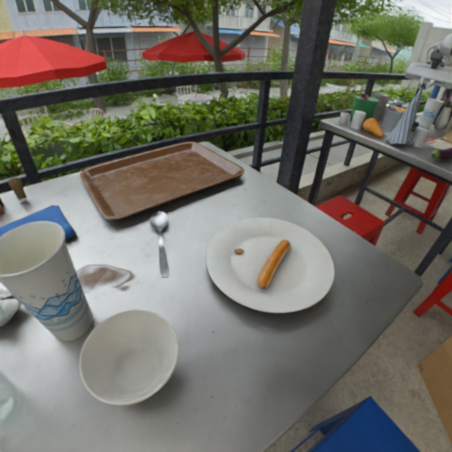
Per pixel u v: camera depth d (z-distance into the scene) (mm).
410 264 1504
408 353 1054
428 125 1314
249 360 327
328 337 354
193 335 353
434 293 1111
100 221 548
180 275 439
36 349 318
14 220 541
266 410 278
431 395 900
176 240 509
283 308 371
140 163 774
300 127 1226
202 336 352
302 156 1361
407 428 821
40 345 324
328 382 303
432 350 1060
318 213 599
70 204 597
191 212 584
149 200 613
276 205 618
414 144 1039
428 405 879
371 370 1000
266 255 477
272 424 266
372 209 1984
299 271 447
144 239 508
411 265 1497
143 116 2217
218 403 284
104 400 233
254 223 534
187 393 291
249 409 279
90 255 466
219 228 543
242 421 269
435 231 1783
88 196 627
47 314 282
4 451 226
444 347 874
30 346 321
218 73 1011
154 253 478
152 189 654
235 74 1055
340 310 390
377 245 1640
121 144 2028
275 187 687
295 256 476
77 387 286
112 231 523
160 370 297
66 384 288
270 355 333
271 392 295
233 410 278
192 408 278
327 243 516
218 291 416
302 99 1153
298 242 501
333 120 1277
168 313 379
